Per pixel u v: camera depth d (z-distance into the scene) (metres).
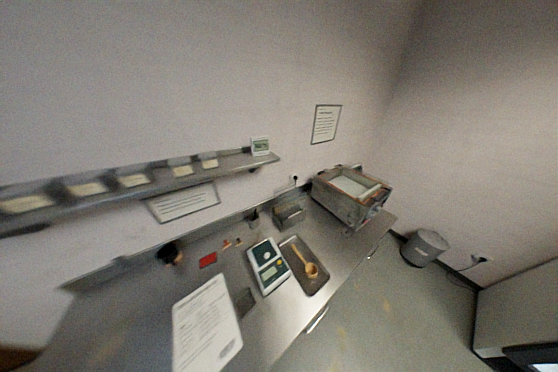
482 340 0.937
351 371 0.889
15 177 0.379
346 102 1.060
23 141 0.361
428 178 1.358
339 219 0.986
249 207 0.956
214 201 0.779
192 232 0.774
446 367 0.910
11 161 0.364
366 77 1.059
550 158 0.848
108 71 0.386
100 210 0.515
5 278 0.455
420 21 1.127
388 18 0.907
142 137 0.489
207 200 0.750
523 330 0.789
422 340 1.012
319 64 0.767
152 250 0.687
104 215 0.528
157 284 0.620
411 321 1.099
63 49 0.335
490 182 1.058
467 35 0.968
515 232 1.027
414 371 0.894
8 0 0.280
